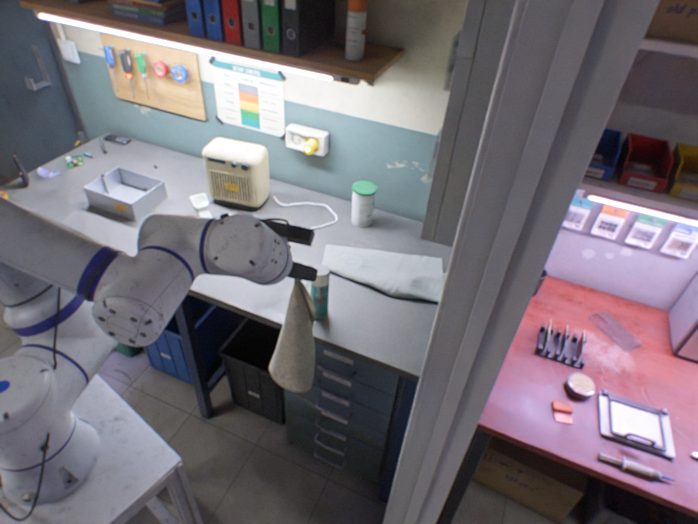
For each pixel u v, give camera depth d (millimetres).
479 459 1386
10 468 959
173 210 1777
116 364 2253
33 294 975
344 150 1764
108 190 1820
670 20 988
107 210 1751
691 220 1186
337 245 1669
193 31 1437
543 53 528
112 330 698
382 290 1487
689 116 1268
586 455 1195
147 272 707
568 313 1571
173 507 1784
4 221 674
